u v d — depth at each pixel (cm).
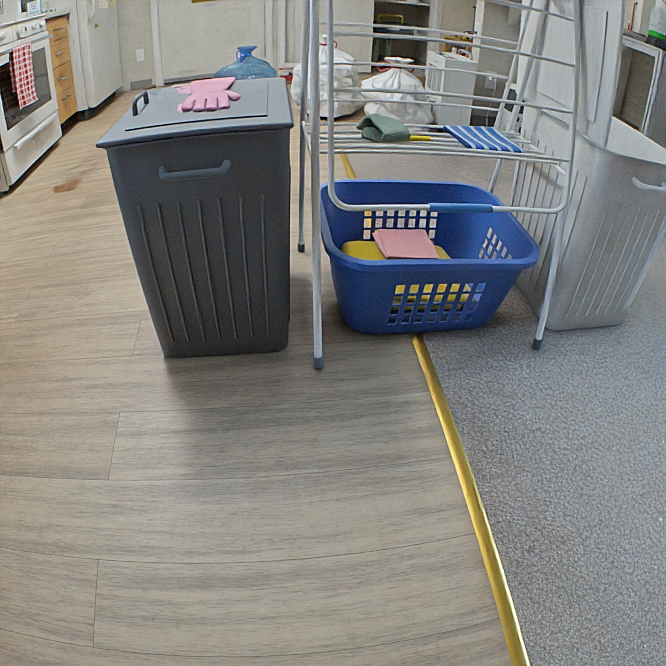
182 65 346.2
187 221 86.0
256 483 86.8
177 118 77.7
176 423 96.5
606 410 100.2
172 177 75.7
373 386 106.2
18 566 66.6
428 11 372.3
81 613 62.5
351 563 74.9
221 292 98.9
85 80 262.0
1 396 98.0
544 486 85.7
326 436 95.7
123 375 106.0
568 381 107.6
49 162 221.8
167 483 85.4
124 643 59.8
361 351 114.5
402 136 94.9
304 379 107.3
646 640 56.5
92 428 93.7
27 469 83.6
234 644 62.5
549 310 119.2
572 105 81.5
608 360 113.3
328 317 123.6
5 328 117.1
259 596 69.6
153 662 58.1
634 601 63.5
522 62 104.9
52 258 144.9
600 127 81.0
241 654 61.2
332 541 78.1
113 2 272.4
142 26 313.4
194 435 94.5
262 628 65.1
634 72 234.6
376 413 100.4
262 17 327.8
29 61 174.2
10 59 157.9
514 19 207.9
